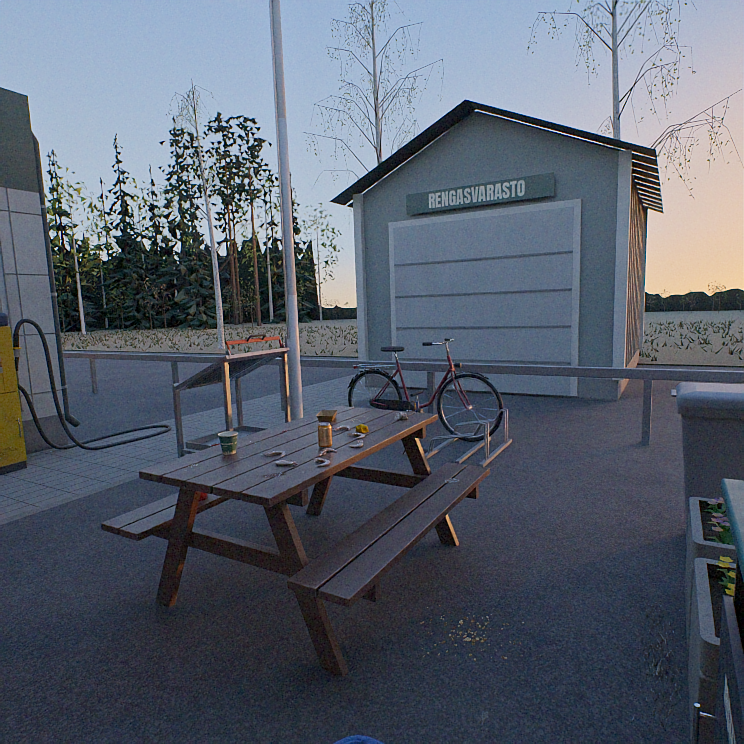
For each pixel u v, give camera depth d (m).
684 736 1.613
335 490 3.886
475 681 1.877
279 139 4.421
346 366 6.399
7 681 1.958
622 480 3.895
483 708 1.751
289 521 1.972
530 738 1.624
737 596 1.100
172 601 2.414
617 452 4.607
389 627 2.209
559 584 2.499
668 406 6.463
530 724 1.678
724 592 1.681
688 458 2.657
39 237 5.217
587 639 2.088
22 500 3.892
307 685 1.885
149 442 5.519
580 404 6.767
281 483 1.938
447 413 6.484
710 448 2.598
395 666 1.969
